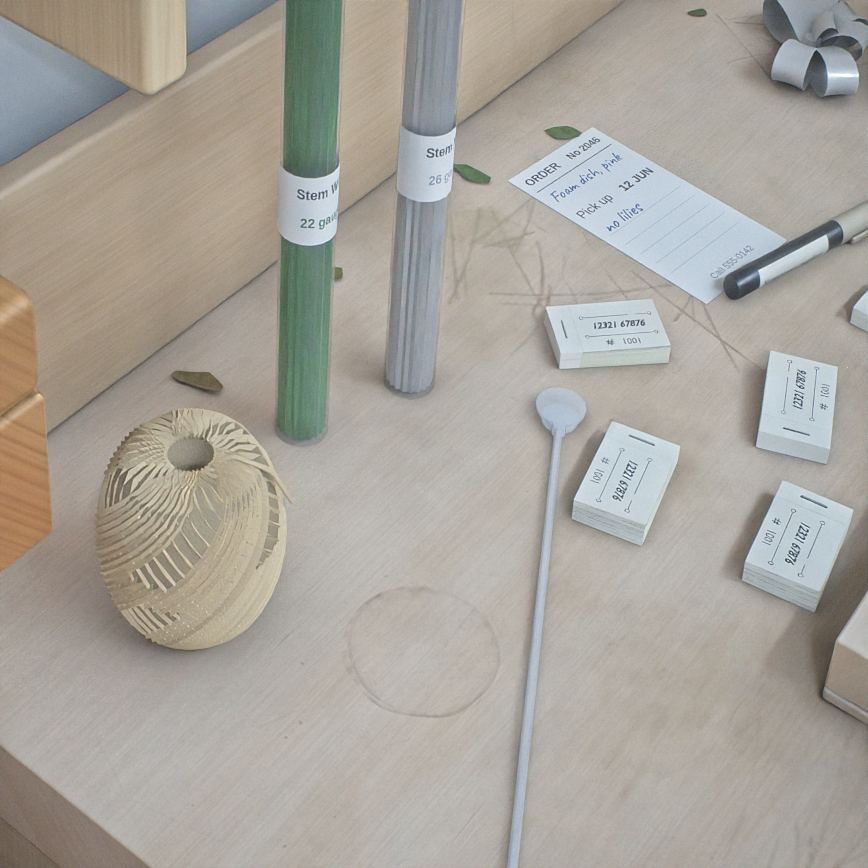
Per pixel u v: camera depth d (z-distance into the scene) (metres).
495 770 0.682
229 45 0.815
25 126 0.750
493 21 1.007
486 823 0.663
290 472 0.796
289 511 0.777
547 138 1.020
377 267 0.915
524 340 0.880
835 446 0.840
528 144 1.013
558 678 0.719
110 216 0.779
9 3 0.514
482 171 0.989
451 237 0.940
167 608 0.683
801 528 0.782
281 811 0.660
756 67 1.100
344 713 0.697
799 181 1.008
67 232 0.758
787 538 0.776
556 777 0.682
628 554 0.775
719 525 0.793
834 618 0.757
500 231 0.947
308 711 0.696
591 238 0.950
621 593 0.757
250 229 0.876
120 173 0.774
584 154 1.010
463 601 0.746
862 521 0.803
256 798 0.663
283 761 0.677
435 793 0.672
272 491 0.699
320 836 0.653
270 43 0.833
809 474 0.824
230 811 0.658
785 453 0.832
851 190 1.006
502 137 1.016
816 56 1.099
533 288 0.912
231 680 0.704
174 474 0.681
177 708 0.692
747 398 0.861
